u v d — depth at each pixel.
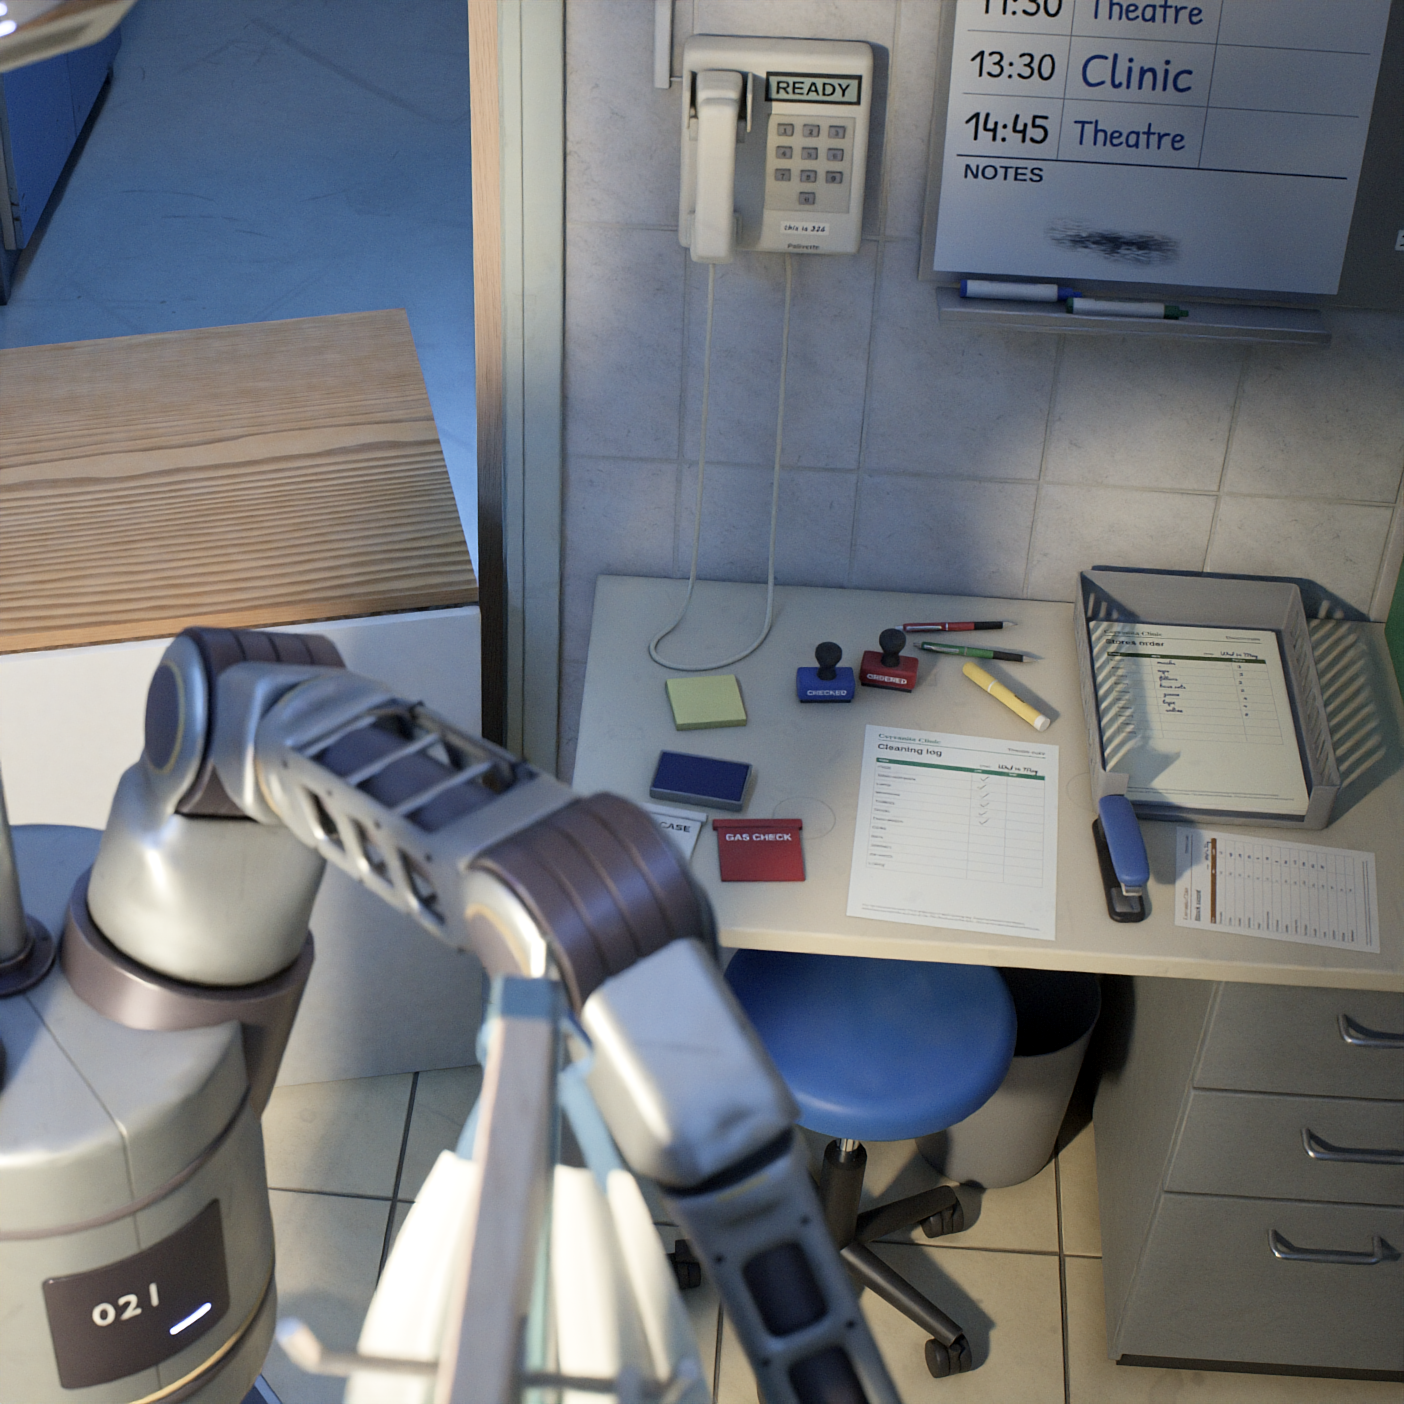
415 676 2.994
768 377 2.802
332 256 5.059
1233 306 2.596
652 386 2.841
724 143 2.499
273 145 5.434
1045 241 2.606
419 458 3.145
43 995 1.909
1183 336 2.564
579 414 2.884
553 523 2.972
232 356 3.356
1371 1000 2.465
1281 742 2.668
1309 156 2.477
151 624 2.949
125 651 2.946
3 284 4.990
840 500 2.883
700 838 2.658
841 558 2.933
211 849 1.841
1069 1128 3.237
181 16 5.965
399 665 2.982
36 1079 1.845
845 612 2.919
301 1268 3.192
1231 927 2.485
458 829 1.455
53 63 5.090
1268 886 2.522
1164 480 2.774
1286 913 2.491
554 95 2.628
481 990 3.334
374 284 4.965
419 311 4.876
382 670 2.985
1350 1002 2.472
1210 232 2.556
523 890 1.361
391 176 5.289
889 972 2.783
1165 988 2.784
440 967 3.300
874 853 2.616
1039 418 2.760
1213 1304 2.800
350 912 3.228
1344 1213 2.666
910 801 2.670
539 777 1.479
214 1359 2.018
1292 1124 2.596
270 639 1.827
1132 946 2.481
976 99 2.523
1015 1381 2.951
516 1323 0.992
